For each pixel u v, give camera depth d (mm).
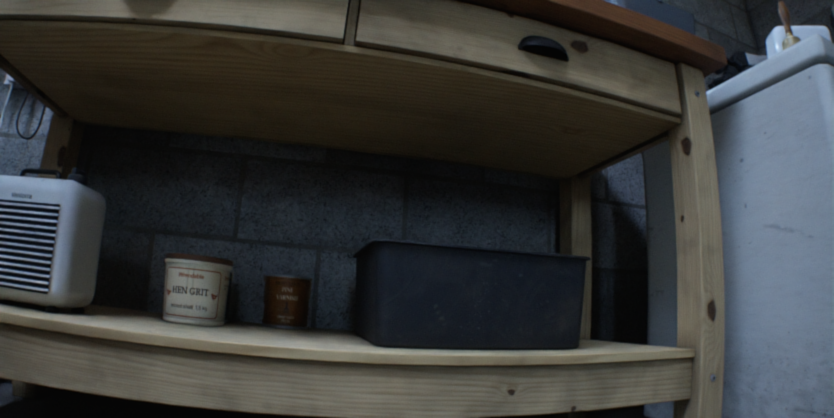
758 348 773
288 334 809
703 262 773
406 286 721
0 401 761
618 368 716
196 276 788
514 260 775
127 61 708
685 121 837
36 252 594
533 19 786
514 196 1342
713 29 1756
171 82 796
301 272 1156
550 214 1363
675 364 747
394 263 721
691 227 806
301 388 593
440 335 726
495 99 834
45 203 609
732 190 887
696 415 724
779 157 766
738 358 818
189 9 628
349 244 1199
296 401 588
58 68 713
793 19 1610
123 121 988
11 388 873
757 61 1442
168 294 783
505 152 1116
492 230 1306
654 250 1131
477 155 1152
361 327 862
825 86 663
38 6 564
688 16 850
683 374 749
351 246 1200
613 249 1400
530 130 967
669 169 1097
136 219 1070
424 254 735
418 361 630
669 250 1074
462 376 650
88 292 676
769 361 741
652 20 789
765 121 802
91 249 682
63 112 941
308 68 751
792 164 735
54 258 600
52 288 593
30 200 606
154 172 1101
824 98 664
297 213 1179
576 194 1269
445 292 736
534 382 675
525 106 853
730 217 888
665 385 735
